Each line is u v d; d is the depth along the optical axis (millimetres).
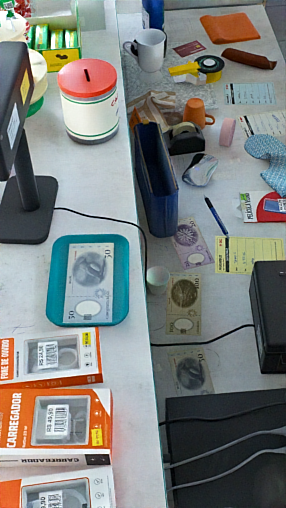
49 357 865
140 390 861
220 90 1774
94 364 856
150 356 894
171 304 1314
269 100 1740
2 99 862
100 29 1434
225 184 1536
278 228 1442
